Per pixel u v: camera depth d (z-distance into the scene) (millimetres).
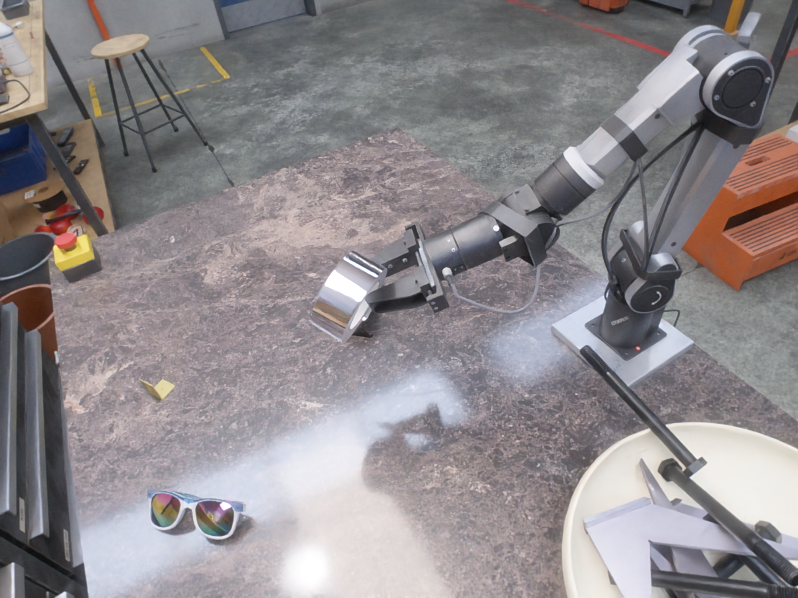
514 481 675
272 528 658
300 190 1220
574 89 3386
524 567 600
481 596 582
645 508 580
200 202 1223
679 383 757
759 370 1741
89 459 753
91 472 737
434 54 4035
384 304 659
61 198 2510
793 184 1968
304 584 607
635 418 723
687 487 585
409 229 690
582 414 736
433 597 586
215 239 1112
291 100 3652
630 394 644
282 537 649
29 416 1184
